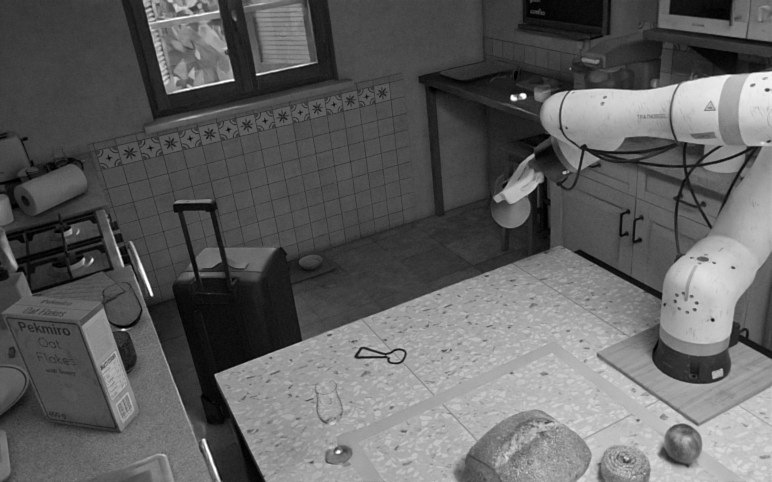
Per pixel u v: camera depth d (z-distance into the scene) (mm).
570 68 3039
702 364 1380
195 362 2611
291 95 3515
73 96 3122
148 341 1695
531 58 3641
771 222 1363
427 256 3818
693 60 2727
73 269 2138
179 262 3645
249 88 3482
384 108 3863
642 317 1641
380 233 4147
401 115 3929
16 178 2939
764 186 1339
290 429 1423
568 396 1420
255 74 3486
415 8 3733
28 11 2922
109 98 3195
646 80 2765
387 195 4086
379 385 1520
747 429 1284
